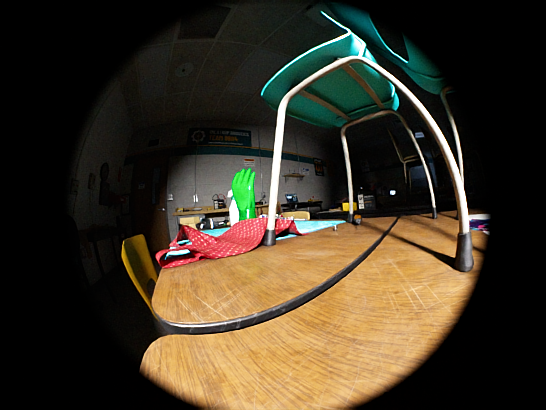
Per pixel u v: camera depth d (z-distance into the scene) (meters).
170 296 0.091
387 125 2.630
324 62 0.165
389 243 0.192
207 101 1.915
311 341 0.052
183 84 1.113
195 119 2.375
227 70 1.216
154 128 1.781
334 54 0.123
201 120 2.463
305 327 0.069
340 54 0.115
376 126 2.921
